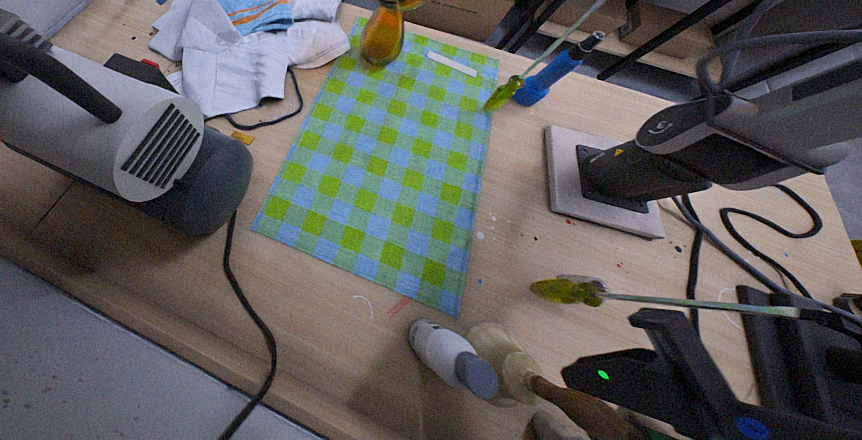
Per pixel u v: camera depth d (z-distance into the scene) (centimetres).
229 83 49.1
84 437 16.1
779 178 27.3
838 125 22.9
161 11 57.6
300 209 40.5
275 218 39.9
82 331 25.6
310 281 36.6
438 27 177.7
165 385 23.5
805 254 39.5
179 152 24.9
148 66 24.1
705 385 16.8
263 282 36.5
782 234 40.6
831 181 140.2
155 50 52.4
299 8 55.4
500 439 30.4
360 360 33.1
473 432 30.6
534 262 38.3
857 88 21.1
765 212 42.0
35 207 40.0
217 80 49.0
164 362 26.6
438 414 31.2
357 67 52.2
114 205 40.3
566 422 31.1
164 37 53.1
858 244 42.2
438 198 41.7
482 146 45.6
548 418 29.9
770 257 39.2
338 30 55.9
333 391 31.8
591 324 35.2
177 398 22.6
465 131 46.7
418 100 49.2
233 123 45.9
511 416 31.2
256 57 49.3
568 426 31.0
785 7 140.2
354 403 31.4
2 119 20.6
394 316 35.1
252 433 22.5
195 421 21.1
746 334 35.1
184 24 50.6
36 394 17.4
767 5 25.7
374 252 38.2
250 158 35.0
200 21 51.3
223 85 48.9
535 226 40.4
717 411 16.3
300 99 48.3
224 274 36.8
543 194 42.5
